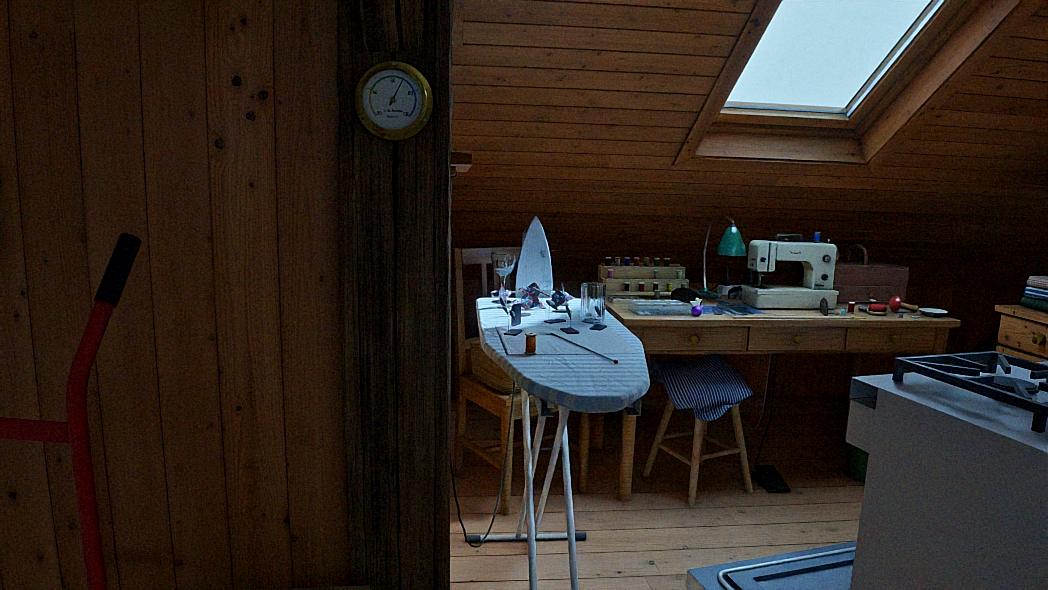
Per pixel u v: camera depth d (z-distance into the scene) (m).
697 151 2.690
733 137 2.735
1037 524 0.833
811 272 2.814
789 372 4.025
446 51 1.064
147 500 1.190
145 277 1.125
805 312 2.719
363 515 1.182
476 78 2.234
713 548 2.312
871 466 1.117
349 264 1.110
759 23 2.013
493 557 2.230
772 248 2.750
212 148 1.100
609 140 2.579
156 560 1.211
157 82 1.074
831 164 2.743
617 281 3.003
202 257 1.127
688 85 2.291
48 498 1.173
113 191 1.096
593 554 2.263
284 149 1.111
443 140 1.088
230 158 1.105
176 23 1.061
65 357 1.133
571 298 1.906
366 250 1.106
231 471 1.195
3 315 1.112
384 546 1.199
